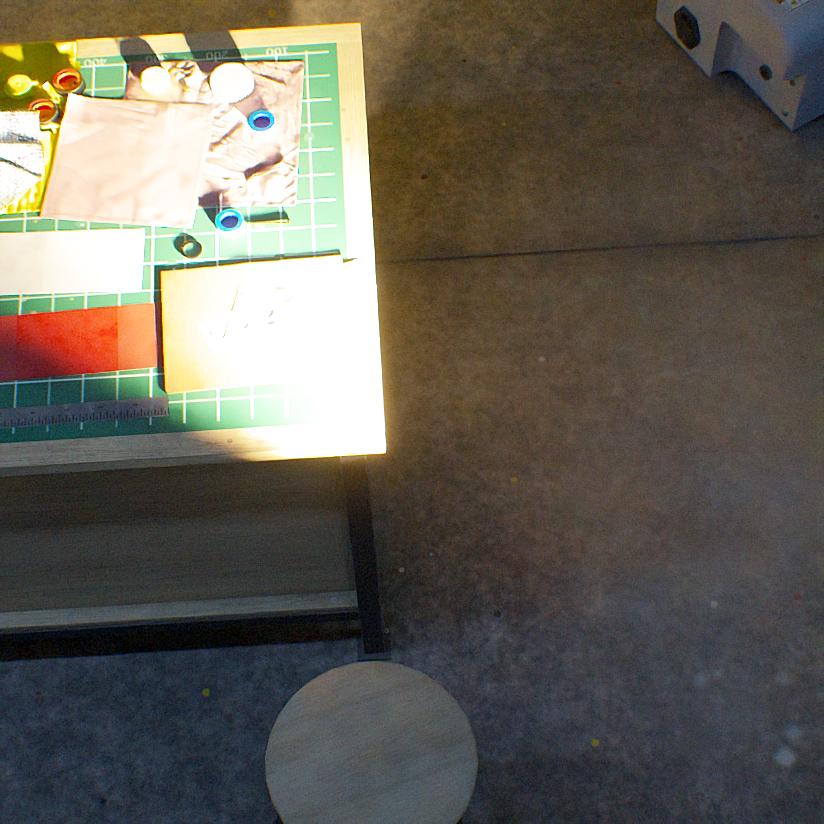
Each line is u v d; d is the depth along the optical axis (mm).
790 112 3938
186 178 2866
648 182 3949
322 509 2962
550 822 3260
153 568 3125
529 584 3489
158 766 3329
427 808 2646
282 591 3243
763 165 3964
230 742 3348
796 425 3645
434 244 3883
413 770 2675
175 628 3273
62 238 2817
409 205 3934
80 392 2681
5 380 2693
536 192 3943
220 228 2803
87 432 2648
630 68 4106
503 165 3981
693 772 3299
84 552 3053
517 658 3415
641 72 4099
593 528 3544
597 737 3335
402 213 3924
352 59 2980
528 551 3523
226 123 2920
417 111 4060
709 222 3893
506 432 3653
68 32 4199
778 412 3661
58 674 3422
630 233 3884
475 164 3984
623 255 3857
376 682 2743
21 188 2856
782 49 3727
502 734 3343
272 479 2858
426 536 3544
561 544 3529
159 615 3244
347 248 2796
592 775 3300
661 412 3667
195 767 3326
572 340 3756
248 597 3257
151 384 2685
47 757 3342
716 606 3457
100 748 3348
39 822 3283
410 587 3492
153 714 3378
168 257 2796
